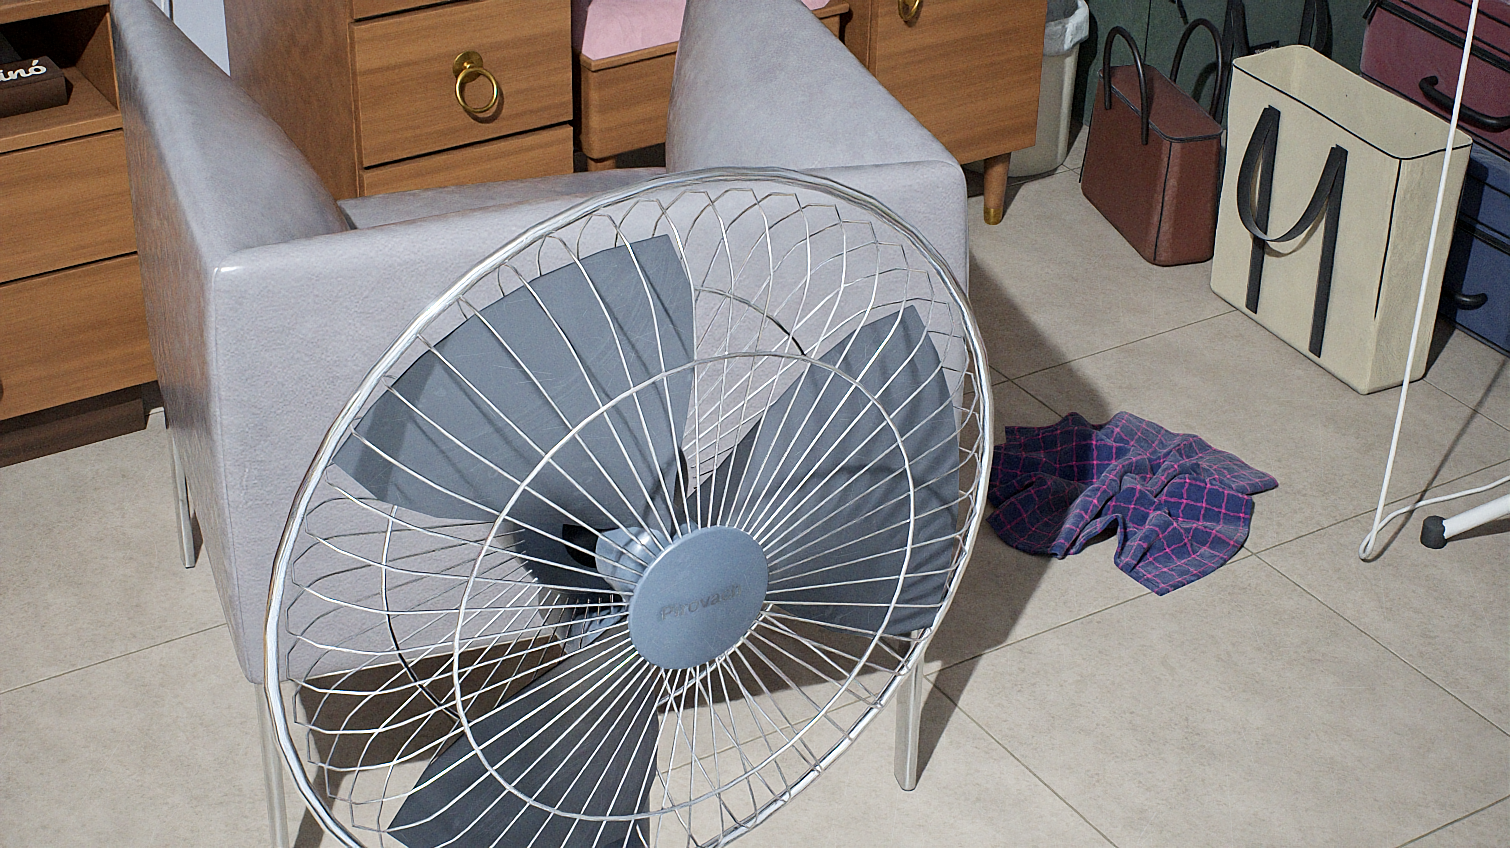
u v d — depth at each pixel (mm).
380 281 2167
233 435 2191
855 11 3533
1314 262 3441
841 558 1339
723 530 1233
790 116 2481
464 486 1208
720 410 1205
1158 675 2873
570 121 3397
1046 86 3925
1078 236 3823
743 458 1299
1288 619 2973
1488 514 3063
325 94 3199
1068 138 4128
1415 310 3388
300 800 2653
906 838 2621
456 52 3156
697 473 1212
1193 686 2857
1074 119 4194
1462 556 3096
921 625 1384
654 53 3342
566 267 1156
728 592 1252
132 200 2699
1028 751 2749
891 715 2799
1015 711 2810
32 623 2914
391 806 2648
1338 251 3386
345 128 3171
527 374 1181
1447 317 3590
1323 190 3337
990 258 3755
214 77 2506
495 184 2825
